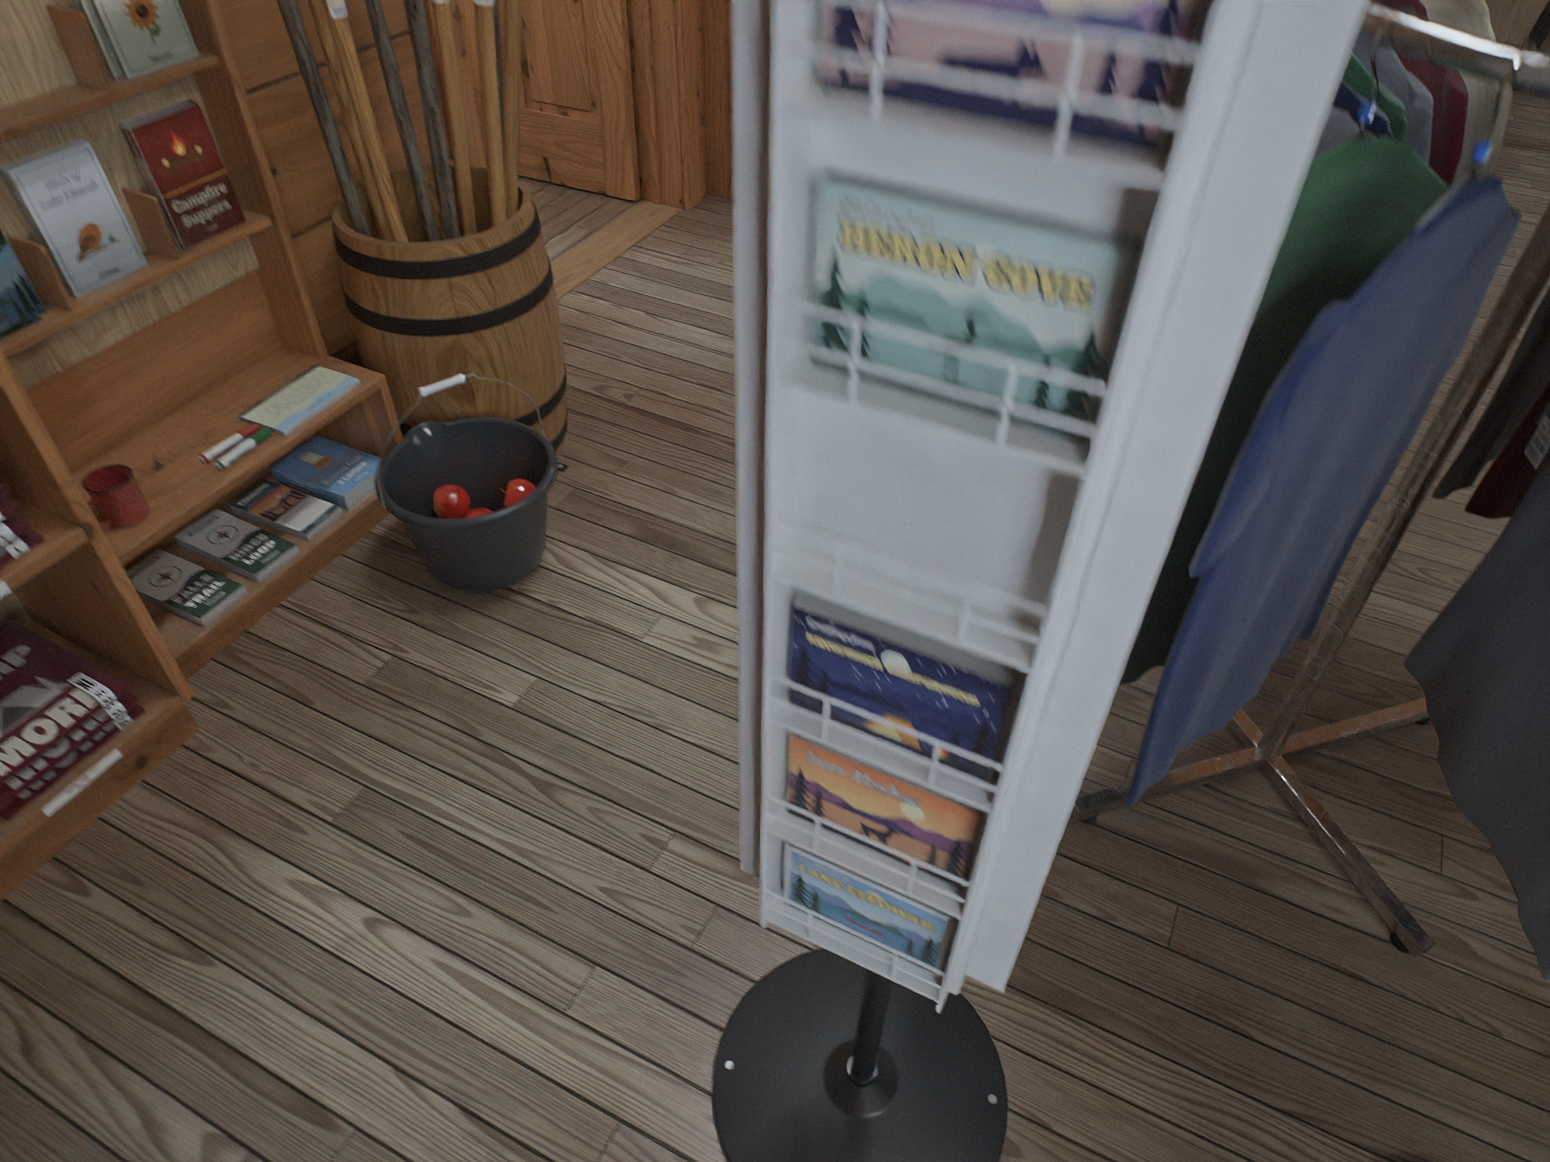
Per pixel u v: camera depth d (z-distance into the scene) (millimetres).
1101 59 407
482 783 1755
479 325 2045
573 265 3108
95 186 1659
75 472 1829
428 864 1640
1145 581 575
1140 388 501
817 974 1507
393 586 2095
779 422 578
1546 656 1100
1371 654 2025
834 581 628
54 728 1567
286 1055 1421
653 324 2874
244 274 1996
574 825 1699
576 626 2027
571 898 1604
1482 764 1192
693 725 1856
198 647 1879
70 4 1569
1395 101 1214
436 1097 1386
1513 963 1562
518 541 2001
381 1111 1372
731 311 2937
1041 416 492
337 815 1702
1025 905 818
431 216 2209
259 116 1930
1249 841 1708
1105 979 1530
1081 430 487
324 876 1620
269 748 1796
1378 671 1992
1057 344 490
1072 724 670
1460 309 1009
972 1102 1381
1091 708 654
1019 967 1540
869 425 587
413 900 1595
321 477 2156
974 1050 1434
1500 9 2896
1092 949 1564
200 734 1814
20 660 1655
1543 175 3832
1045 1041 1461
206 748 1792
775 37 438
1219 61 401
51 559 1442
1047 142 427
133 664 1729
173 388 1954
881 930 895
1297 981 1534
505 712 1867
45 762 1561
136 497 1715
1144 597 582
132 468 1841
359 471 2174
